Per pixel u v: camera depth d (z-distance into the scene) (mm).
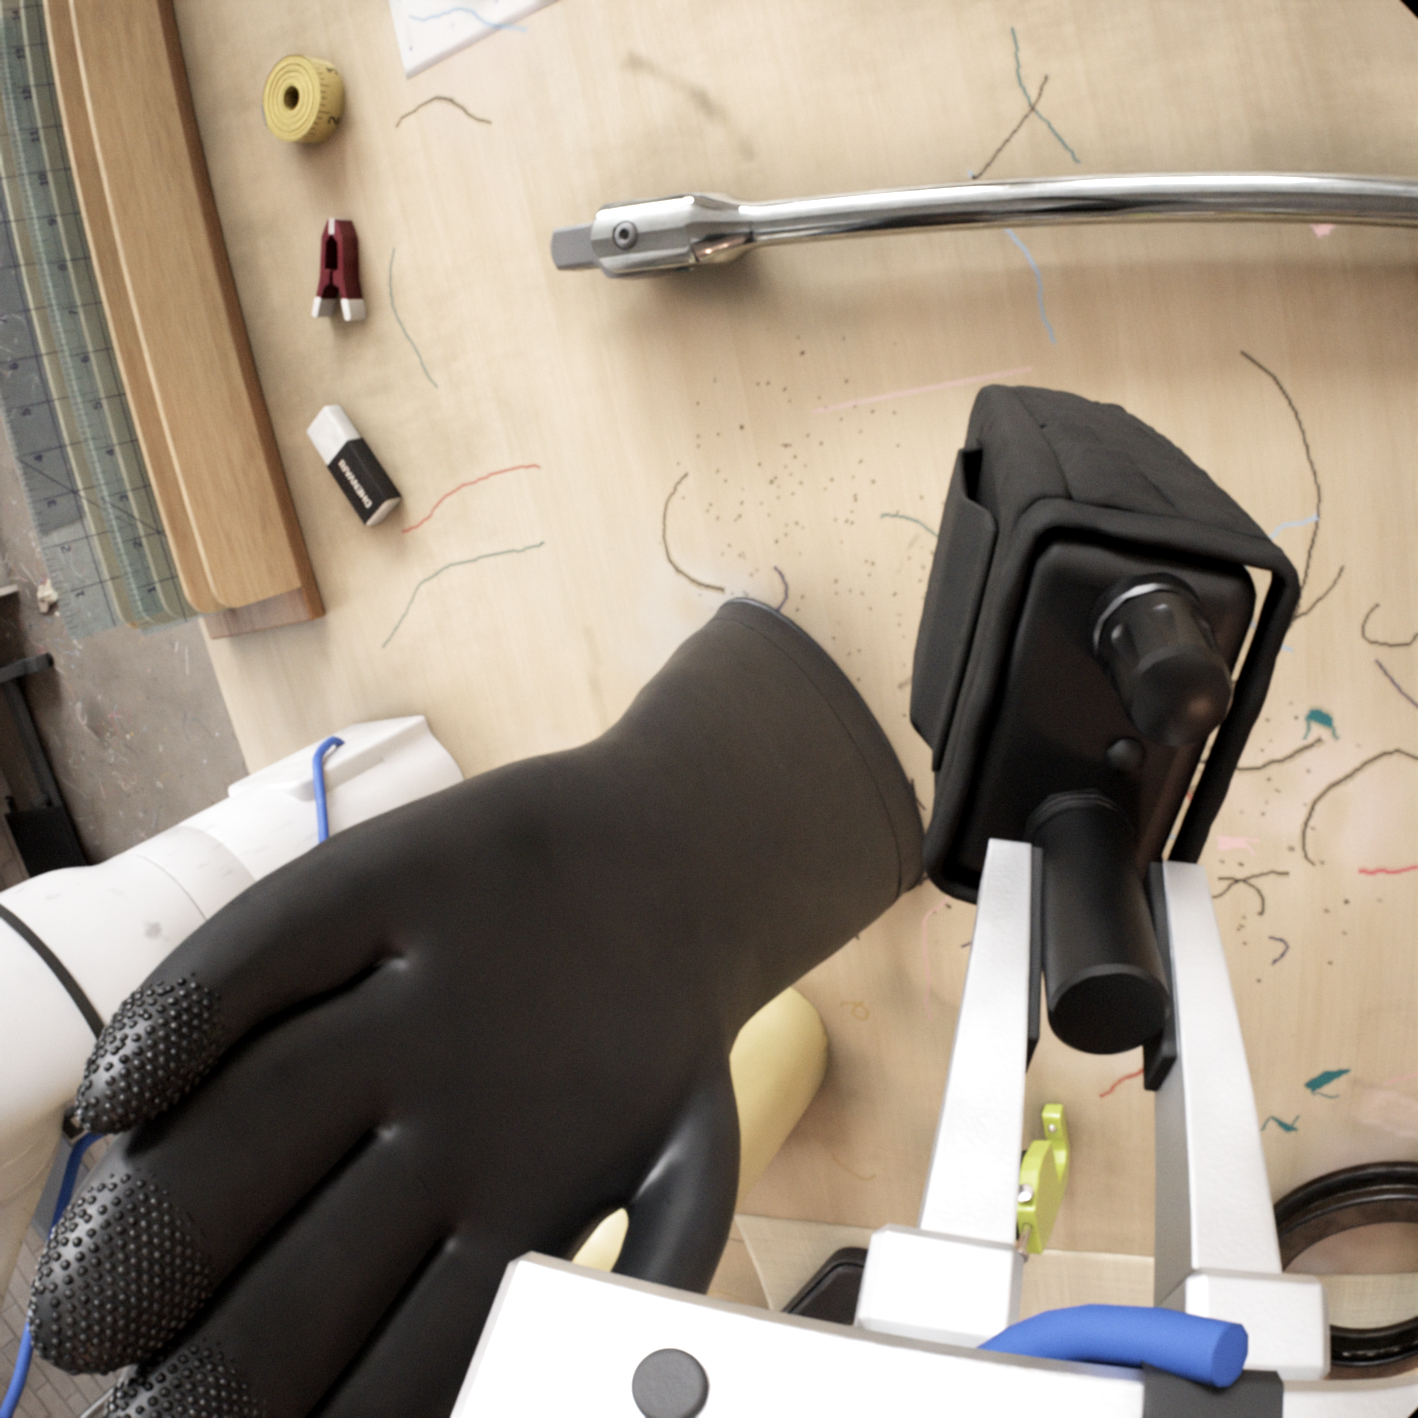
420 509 488
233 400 494
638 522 433
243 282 492
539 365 428
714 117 355
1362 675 317
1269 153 275
